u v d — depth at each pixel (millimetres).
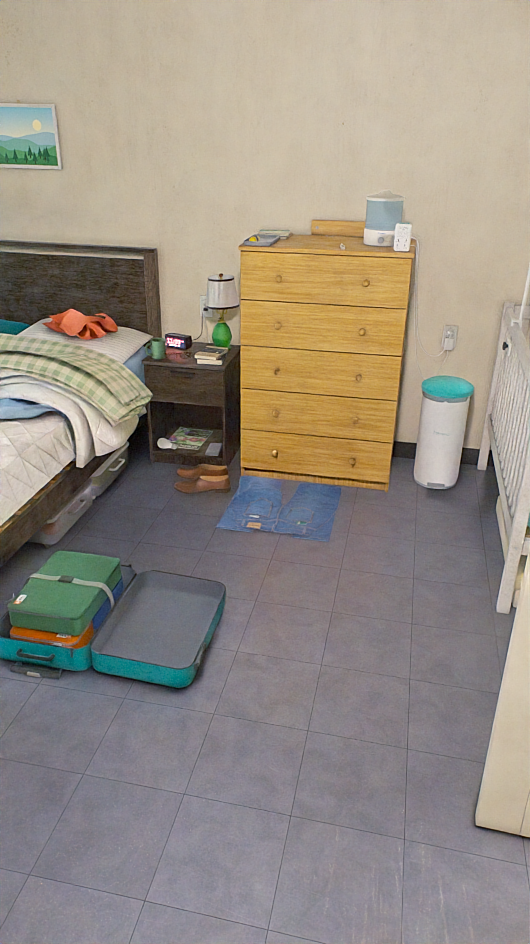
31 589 2517
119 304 3943
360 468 3596
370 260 3150
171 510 3447
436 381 3536
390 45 3193
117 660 2337
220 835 1880
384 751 2135
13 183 3837
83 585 2541
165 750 2129
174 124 3530
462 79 3189
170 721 2231
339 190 3493
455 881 1778
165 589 2801
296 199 3554
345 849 1849
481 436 3871
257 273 3284
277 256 3231
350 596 2831
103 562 2676
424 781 2041
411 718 2254
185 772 2058
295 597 2821
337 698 2327
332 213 3545
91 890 1747
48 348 3294
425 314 3657
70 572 2614
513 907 1724
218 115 3468
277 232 3489
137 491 3622
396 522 3366
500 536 3245
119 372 3217
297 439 3603
